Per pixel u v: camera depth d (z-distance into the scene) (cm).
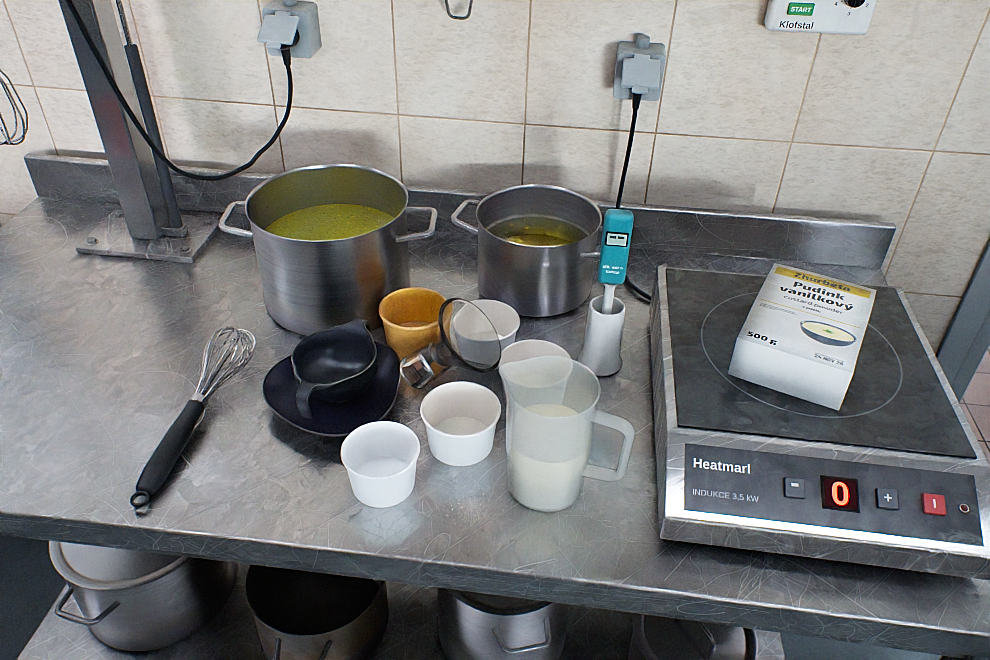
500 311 115.0
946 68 118.7
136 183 128.4
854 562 85.4
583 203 125.6
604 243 100.7
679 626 141.6
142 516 90.5
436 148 137.0
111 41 116.9
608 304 106.6
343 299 112.4
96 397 105.9
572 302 121.9
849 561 85.4
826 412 91.9
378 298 115.4
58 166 143.7
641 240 137.0
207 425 102.1
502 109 131.2
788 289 101.6
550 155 135.0
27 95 141.4
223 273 129.6
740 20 118.3
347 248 107.8
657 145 131.4
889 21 115.9
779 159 130.2
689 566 86.5
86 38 98.6
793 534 84.2
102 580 138.1
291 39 118.3
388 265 114.0
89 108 141.3
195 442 99.7
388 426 94.9
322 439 100.5
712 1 117.2
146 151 128.6
